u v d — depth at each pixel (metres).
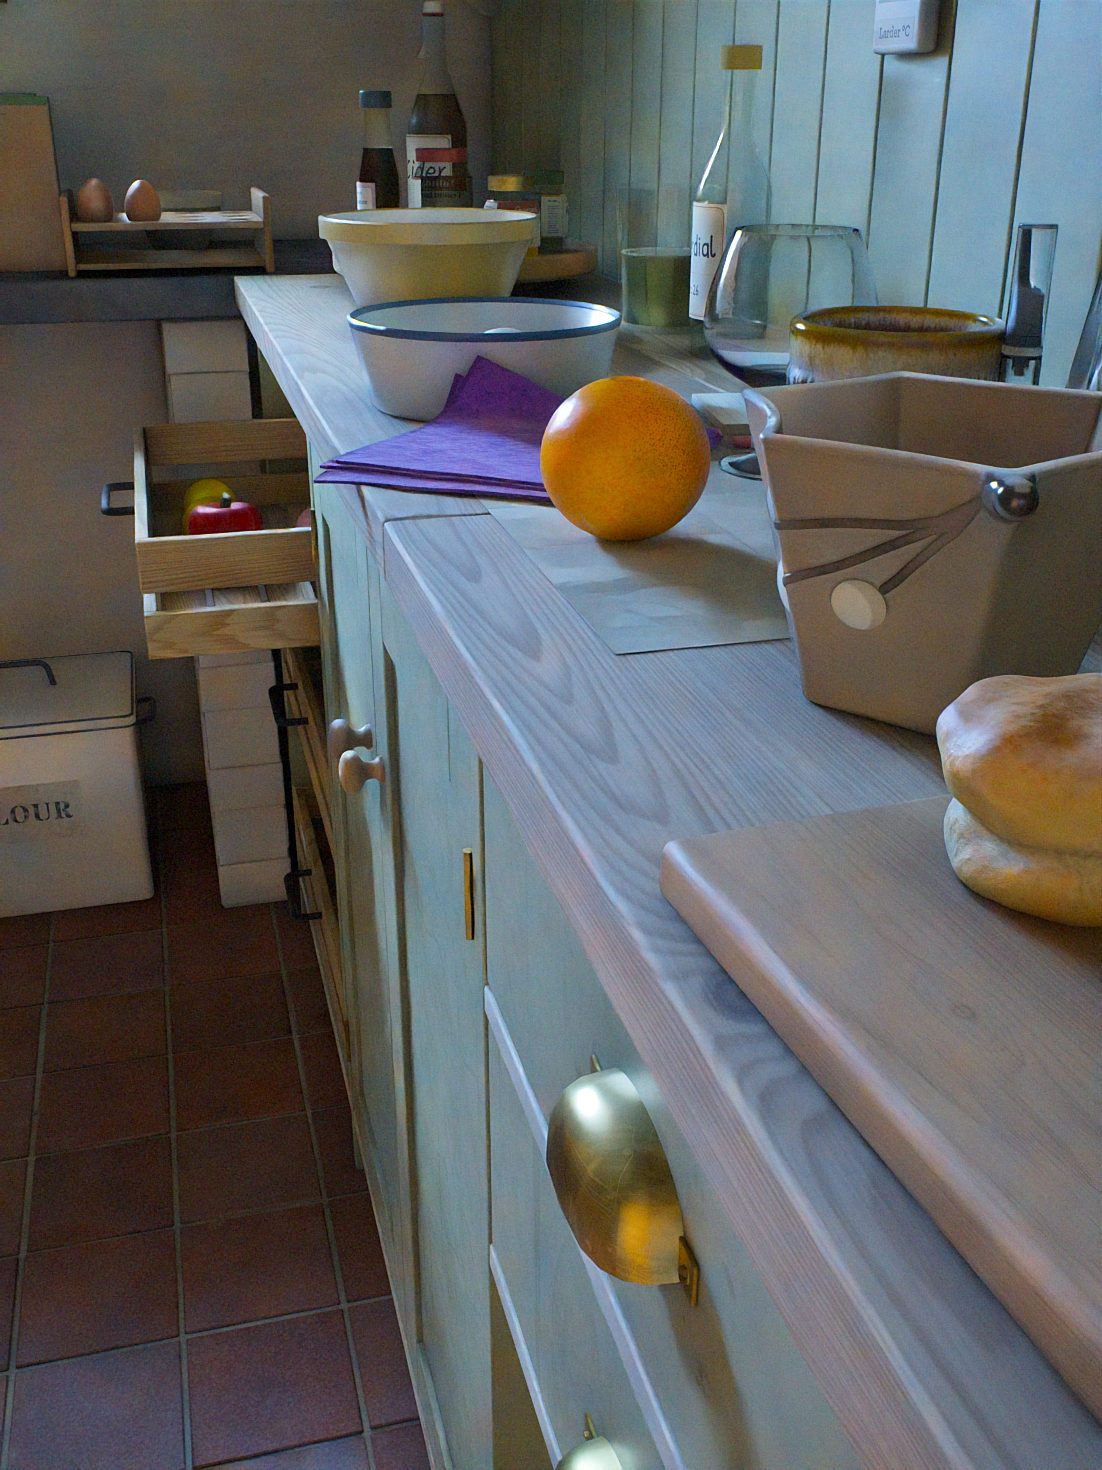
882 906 0.348
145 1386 1.342
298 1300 1.439
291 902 1.762
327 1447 1.282
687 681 0.532
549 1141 0.478
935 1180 0.268
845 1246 0.269
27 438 2.242
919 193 1.038
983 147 0.954
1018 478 0.413
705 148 1.416
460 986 0.791
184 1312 1.426
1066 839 0.330
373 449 0.848
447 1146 0.947
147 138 2.126
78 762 2.045
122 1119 1.694
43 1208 1.557
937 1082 0.285
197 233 2.035
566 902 0.437
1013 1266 0.247
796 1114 0.304
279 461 1.841
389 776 0.997
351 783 1.004
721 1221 0.398
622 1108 0.460
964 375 0.618
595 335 0.948
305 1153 1.641
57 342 2.200
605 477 0.655
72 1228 1.530
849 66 1.118
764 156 1.286
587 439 0.655
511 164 2.149
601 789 0.448
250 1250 1.502
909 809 0.396
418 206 1.674
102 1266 1.480
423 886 0.931
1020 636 0.470
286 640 1.378
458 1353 0.999
